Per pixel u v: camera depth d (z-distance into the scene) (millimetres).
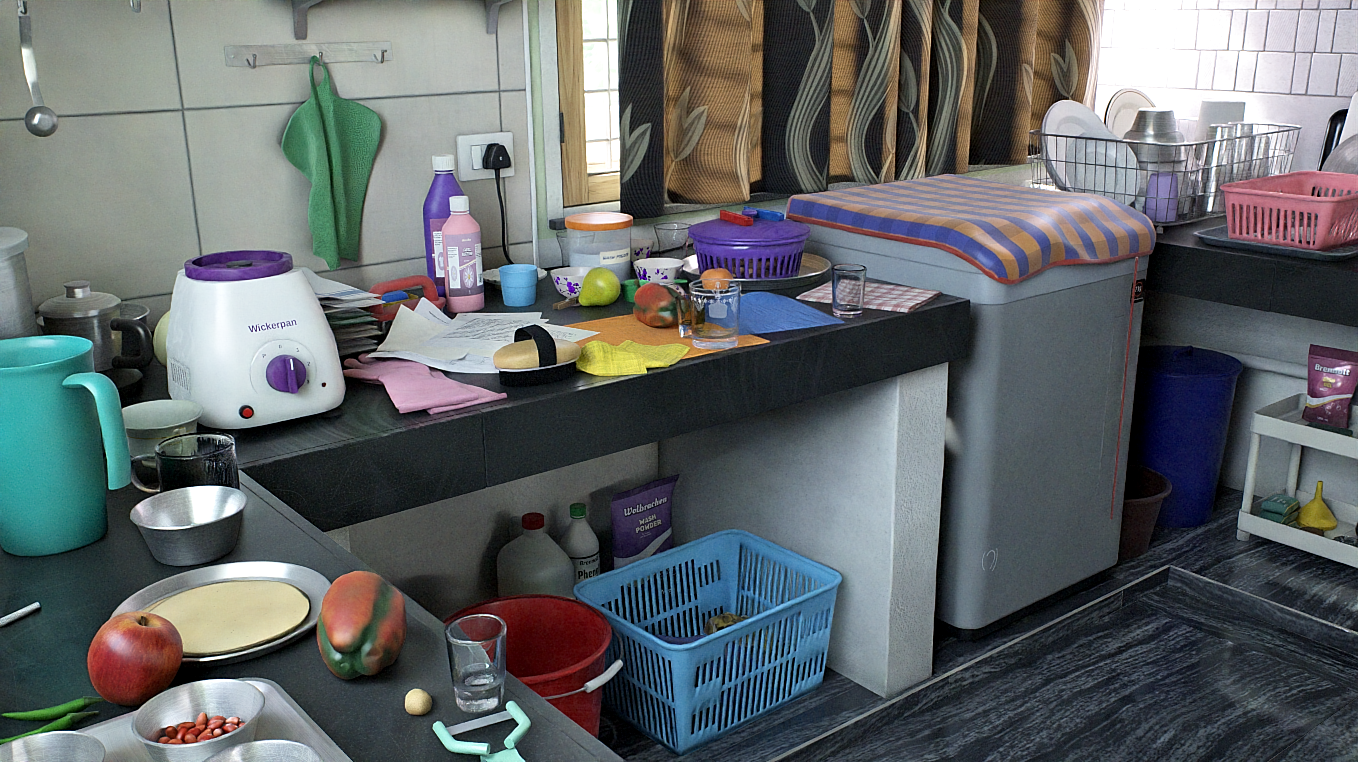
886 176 2951
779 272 2410
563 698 2020
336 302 1979
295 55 2179
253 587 1183
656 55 2470
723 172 2692
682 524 2893
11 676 1050
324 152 2195
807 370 2078
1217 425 3128
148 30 2027
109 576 1230
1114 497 2813
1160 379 3107
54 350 1322
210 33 2087
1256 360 3283
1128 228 2618
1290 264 2583
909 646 2479
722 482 2746
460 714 986
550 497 2752
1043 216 2507
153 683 986
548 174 2557
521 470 1765
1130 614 2879
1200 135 3171
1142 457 3199
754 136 2807
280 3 2146
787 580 2541
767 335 2073
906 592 2435
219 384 1596
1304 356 3244
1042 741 2396
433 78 2350
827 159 2860
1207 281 2730
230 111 2135
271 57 2155
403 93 2320
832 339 2099
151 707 923
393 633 1029
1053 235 2450
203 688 949
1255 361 3285
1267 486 3390
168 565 1253
